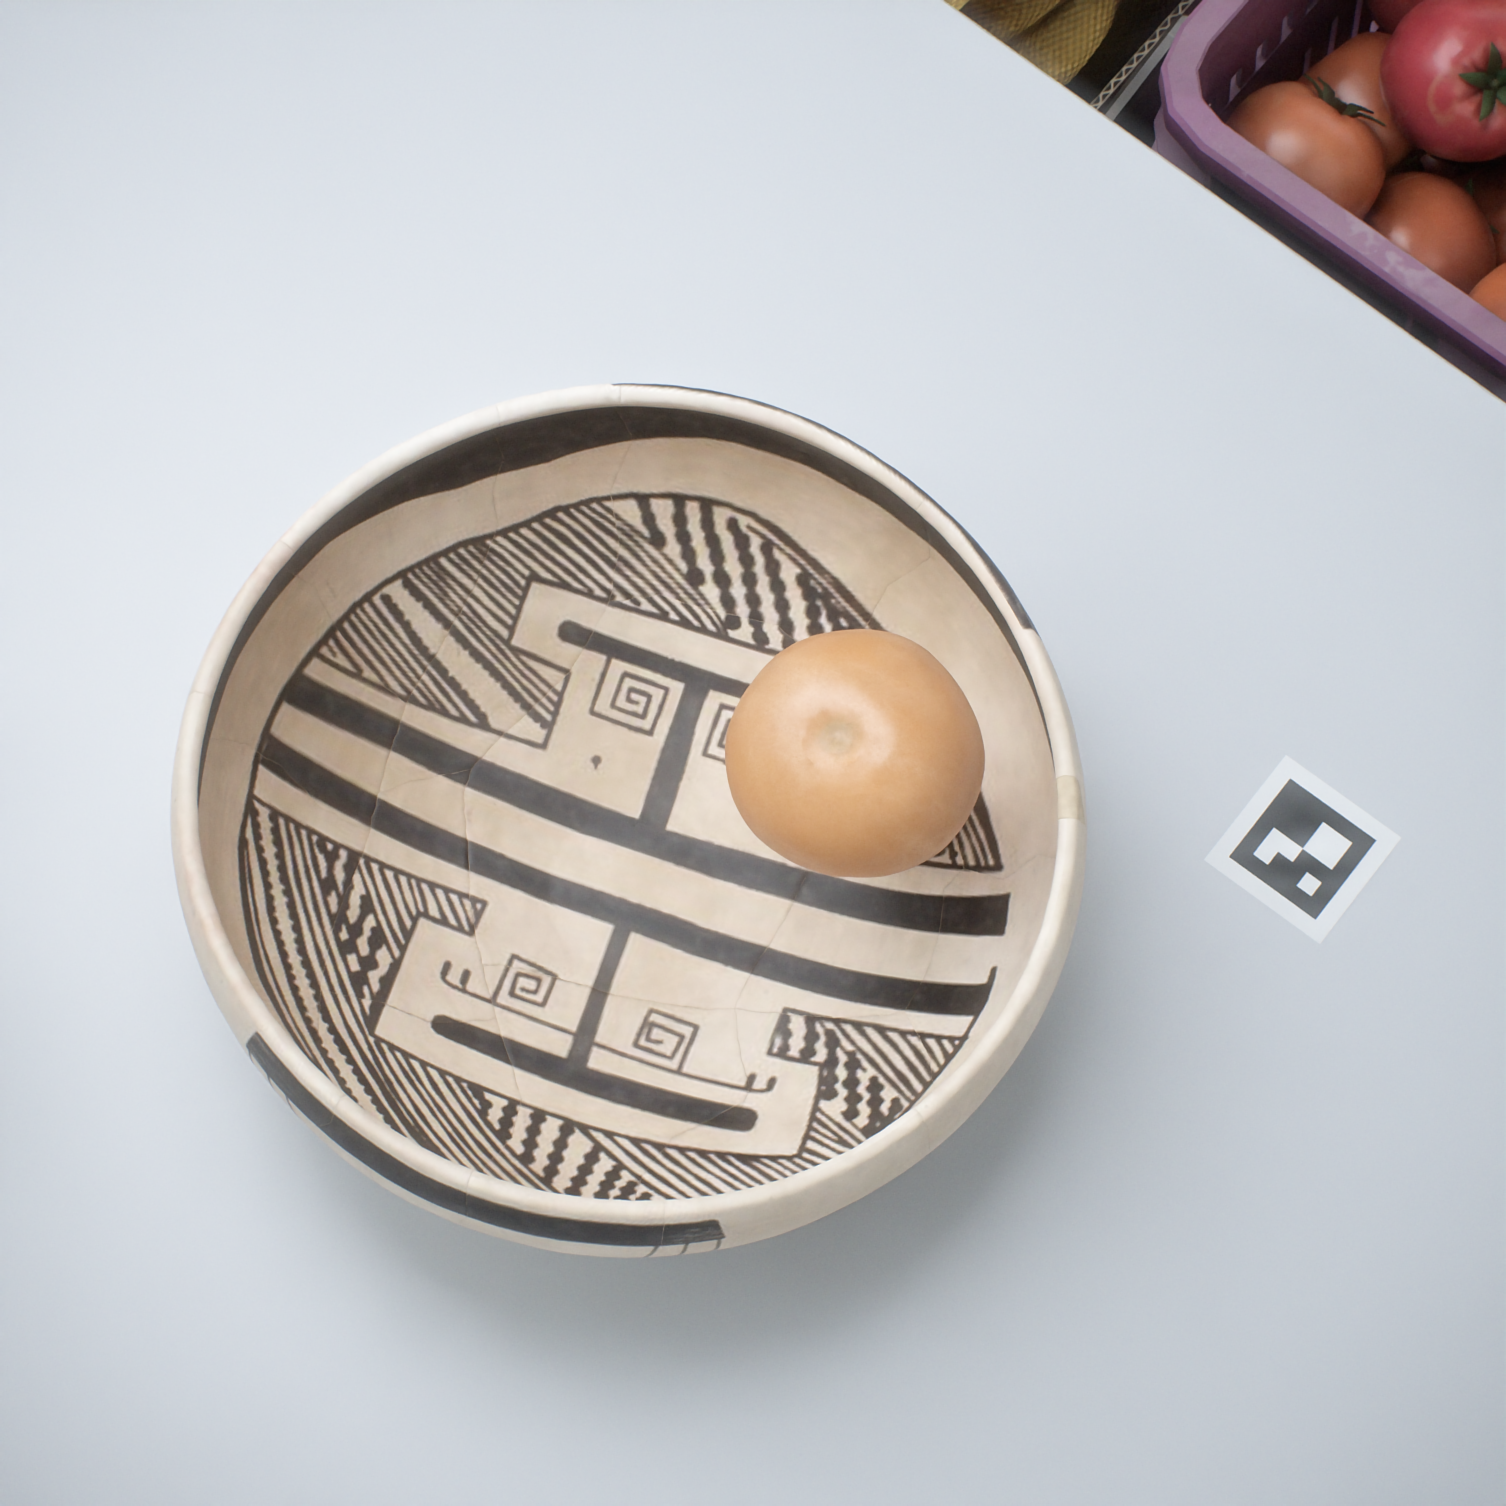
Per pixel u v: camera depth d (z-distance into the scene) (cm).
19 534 121.1
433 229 124.8
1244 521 121.8
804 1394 112.5
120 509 121.4
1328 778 119.0
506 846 117.0
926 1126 105.3
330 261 124.4
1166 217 125.3
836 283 124.4
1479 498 122.2
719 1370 112.7
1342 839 118.4
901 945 114.9
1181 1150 115.1
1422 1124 115.5
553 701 118.1
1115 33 176.0
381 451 122.2
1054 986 107.8
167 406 122.6
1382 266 139.9
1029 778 113.2
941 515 110.9
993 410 123.0
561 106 126.4
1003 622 112.2
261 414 122.6
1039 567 121.2
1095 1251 114.0
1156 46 145.3
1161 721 119.6
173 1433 111.9
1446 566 121.4
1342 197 145.6
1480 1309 113.6
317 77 126.6
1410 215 148.4
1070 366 123.5
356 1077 111.7
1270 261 124.9
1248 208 145.2
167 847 117.8
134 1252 113.6
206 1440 111.8
